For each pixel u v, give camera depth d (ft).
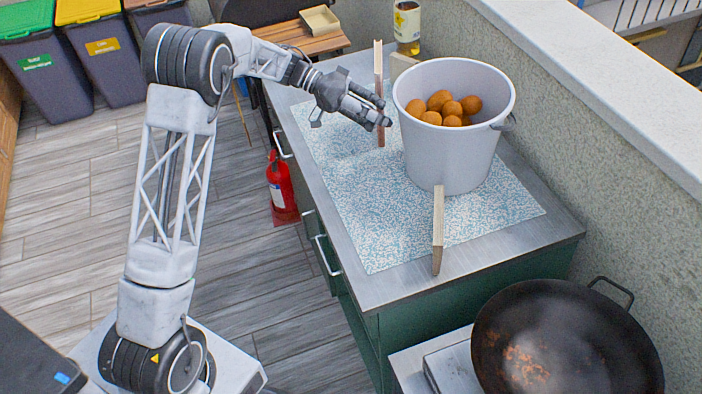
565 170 4.145
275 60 3.825
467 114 4.262
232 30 2.962
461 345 3.742
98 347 3.394
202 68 2.496
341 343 6.284
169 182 2.776
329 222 4.165
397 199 4.271
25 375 1.858
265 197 8.070
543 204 4.116
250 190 8.202
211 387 3.141
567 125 3.945
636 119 3.250
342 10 8.951
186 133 2.591
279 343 6.348
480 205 4.155
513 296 3.528
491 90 4.152
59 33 9.067
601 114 3.453
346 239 4.032
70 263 7.476
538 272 4.195
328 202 4.315
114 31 8.958
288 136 4.942
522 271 4.085
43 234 7.908
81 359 3.345
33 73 8.989
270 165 7.114
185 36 2.533
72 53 9.596
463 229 4.003
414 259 3.852
